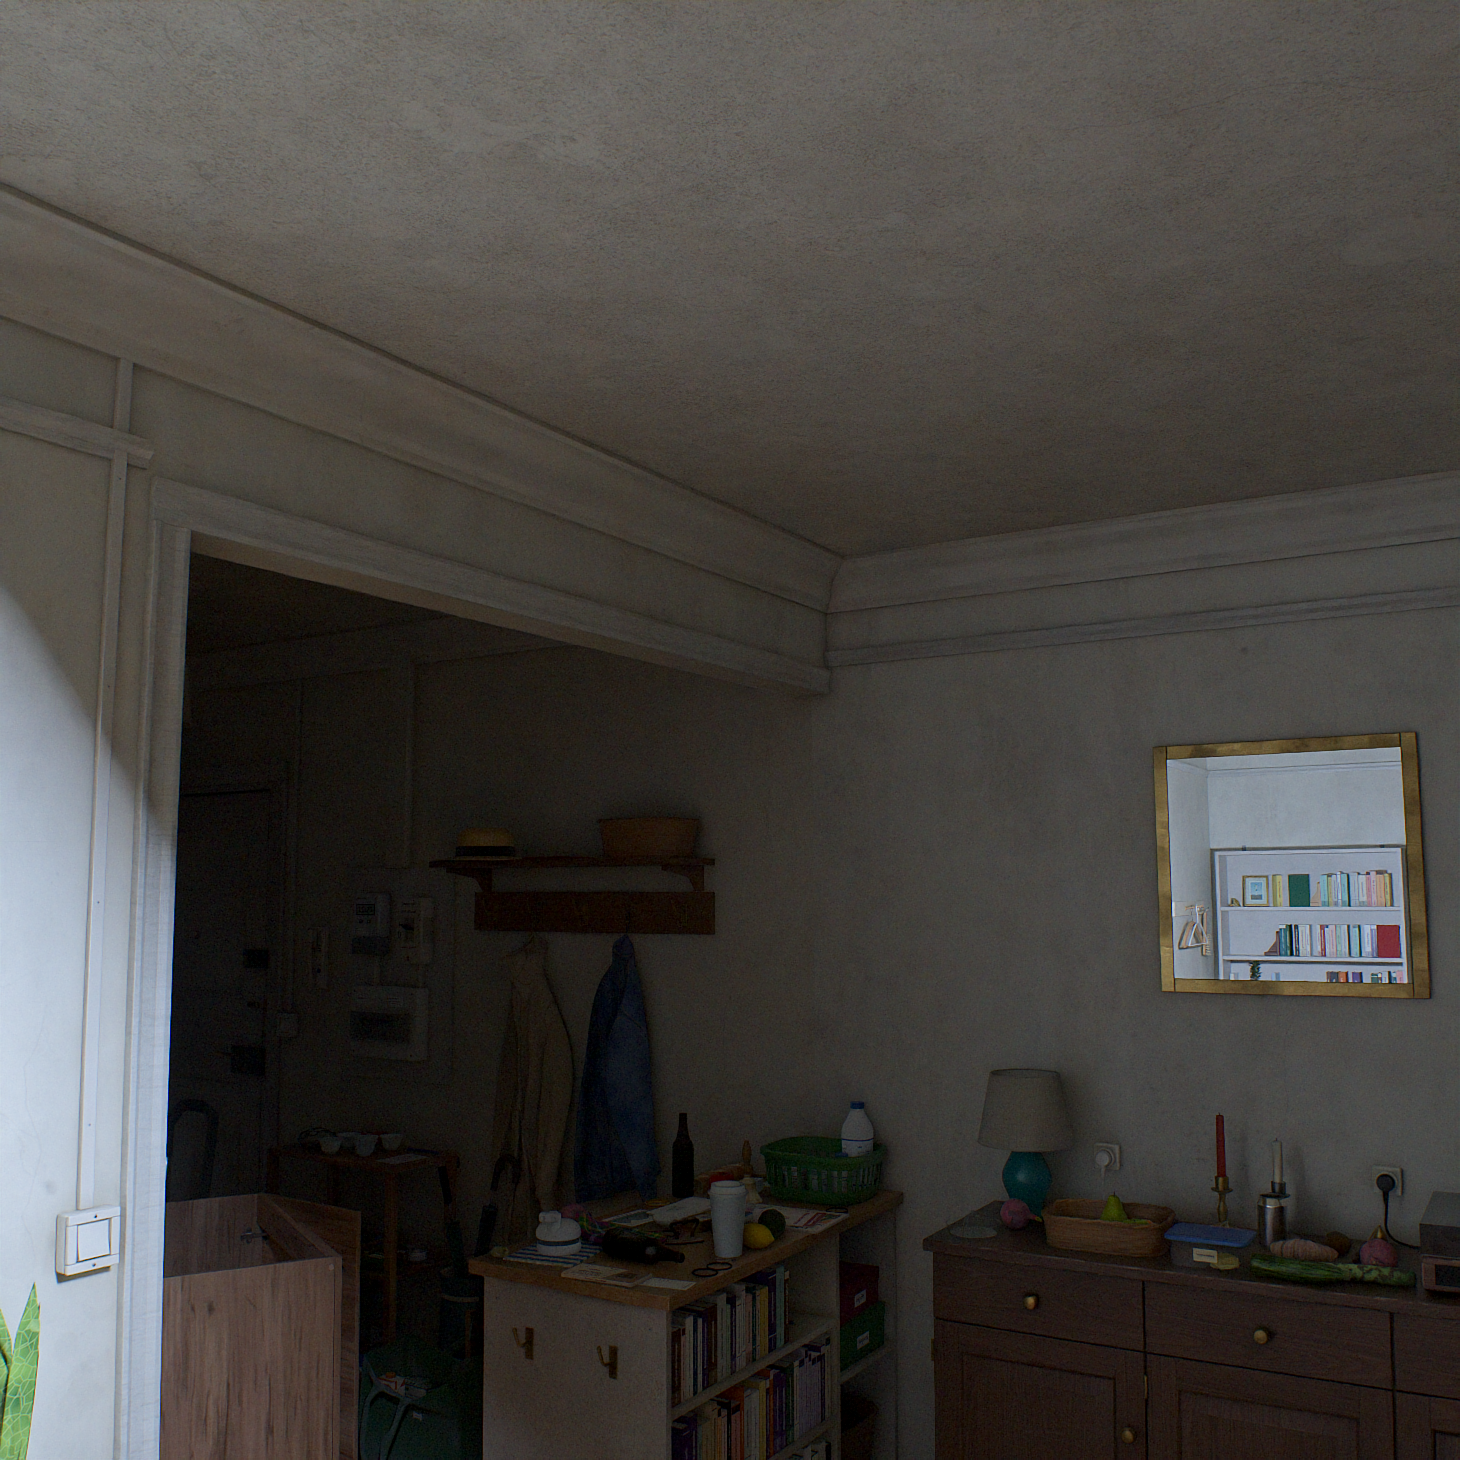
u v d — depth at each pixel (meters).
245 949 5.199
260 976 5.175
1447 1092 3.057
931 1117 3.705
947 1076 3.693
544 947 4.433
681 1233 3.276
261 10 1.437
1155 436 2.840
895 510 3.399
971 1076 3.657
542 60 1.536
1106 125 1.671
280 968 5.104
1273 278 2.094
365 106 1.623
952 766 3.774
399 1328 4.639
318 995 4.998
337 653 5.057
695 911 4.146
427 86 1.584
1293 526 3.316
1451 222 1.906
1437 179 1.789
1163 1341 2.885
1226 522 3.370
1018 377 2.512
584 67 1.550
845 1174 3.574
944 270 2.074
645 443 2.882
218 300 2.108
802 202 1.866
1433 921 3.108
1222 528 3.393
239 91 1.587
